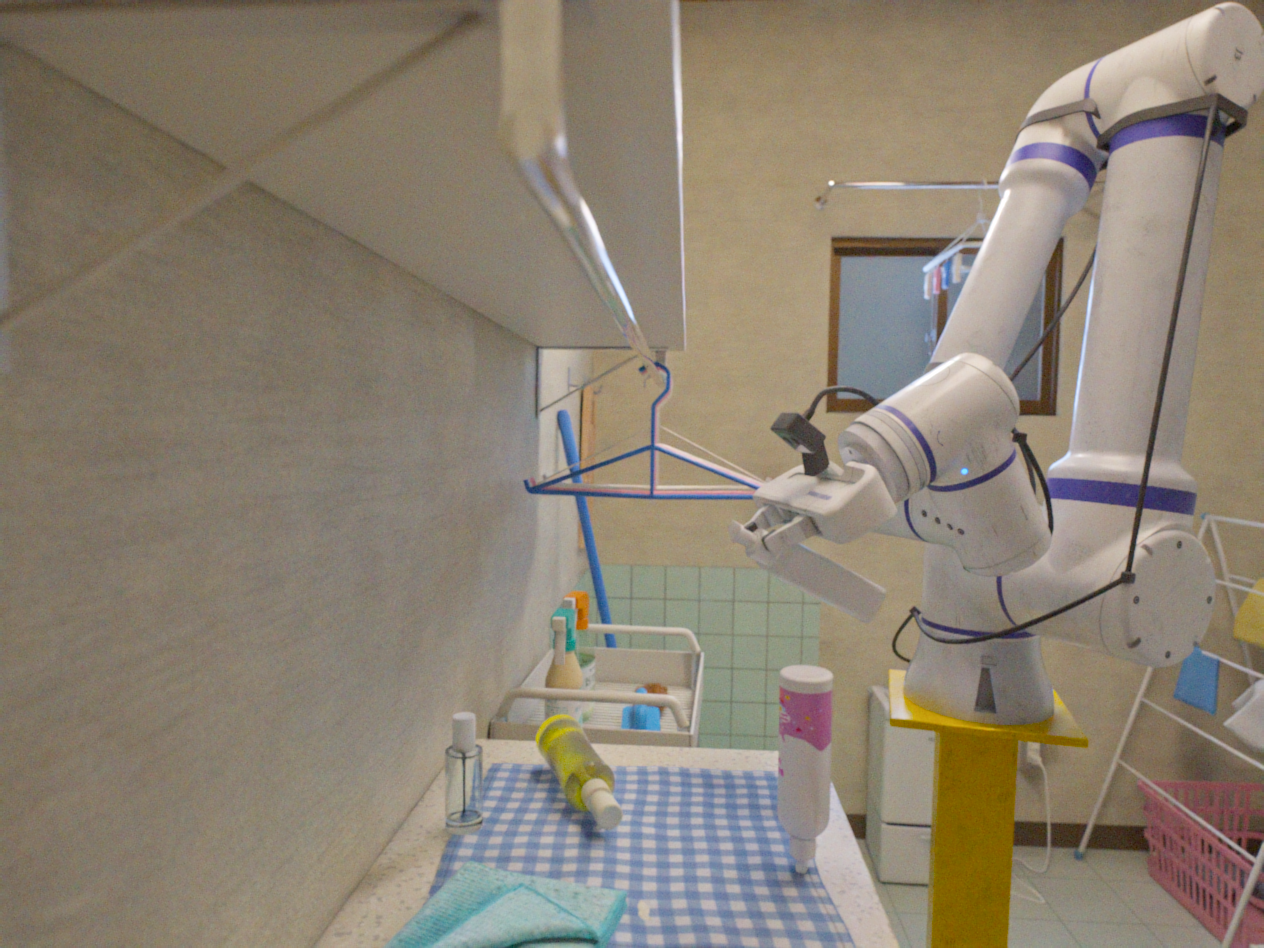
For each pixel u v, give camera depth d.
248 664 0.516
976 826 1.124
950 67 2.232
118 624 0.396
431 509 0.883
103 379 0.383
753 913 0.655
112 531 0.391
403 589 0.799
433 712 0.903
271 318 0.537
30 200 0.337
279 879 0.560
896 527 0.991
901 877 2.131
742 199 2.294
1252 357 2.223
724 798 0.862
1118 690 2.304
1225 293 2.218
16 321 0.309
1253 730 1.818
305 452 0.588
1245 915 1.803
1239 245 2.207
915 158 2.253
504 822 0.802
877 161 2.261
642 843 0.765
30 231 0.338
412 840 0.766
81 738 0.372
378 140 0.428
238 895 0.508
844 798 2.379
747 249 2.301
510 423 1.269
